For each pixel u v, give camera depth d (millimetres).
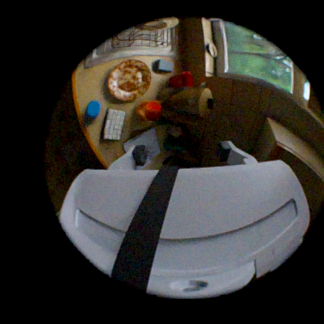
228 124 497
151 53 209
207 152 749
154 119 374
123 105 287
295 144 155
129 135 377
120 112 273
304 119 158
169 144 610
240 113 421
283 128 239
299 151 130
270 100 270
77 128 483
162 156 636
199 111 324
